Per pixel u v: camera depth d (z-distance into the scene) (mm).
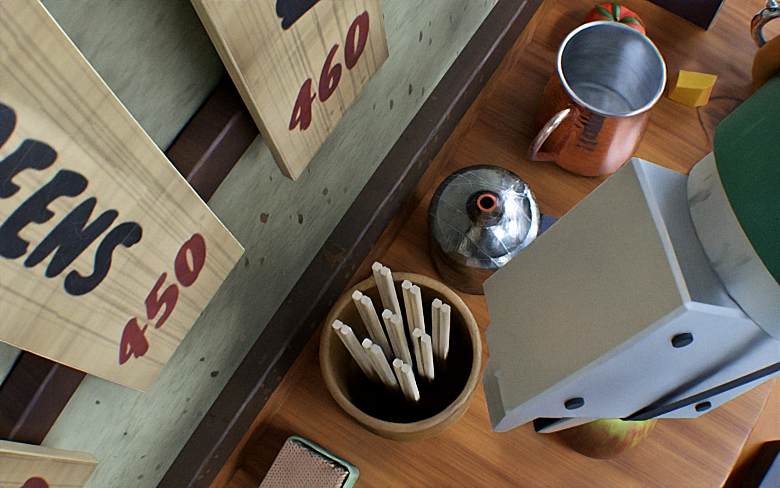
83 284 211
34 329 198
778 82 181
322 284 498
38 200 174
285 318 493
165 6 224
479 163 626
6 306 182
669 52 649
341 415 570
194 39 248
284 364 506
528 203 524
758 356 222
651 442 551
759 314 187
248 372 483
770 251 174
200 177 270
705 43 651
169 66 244
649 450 549
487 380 285
